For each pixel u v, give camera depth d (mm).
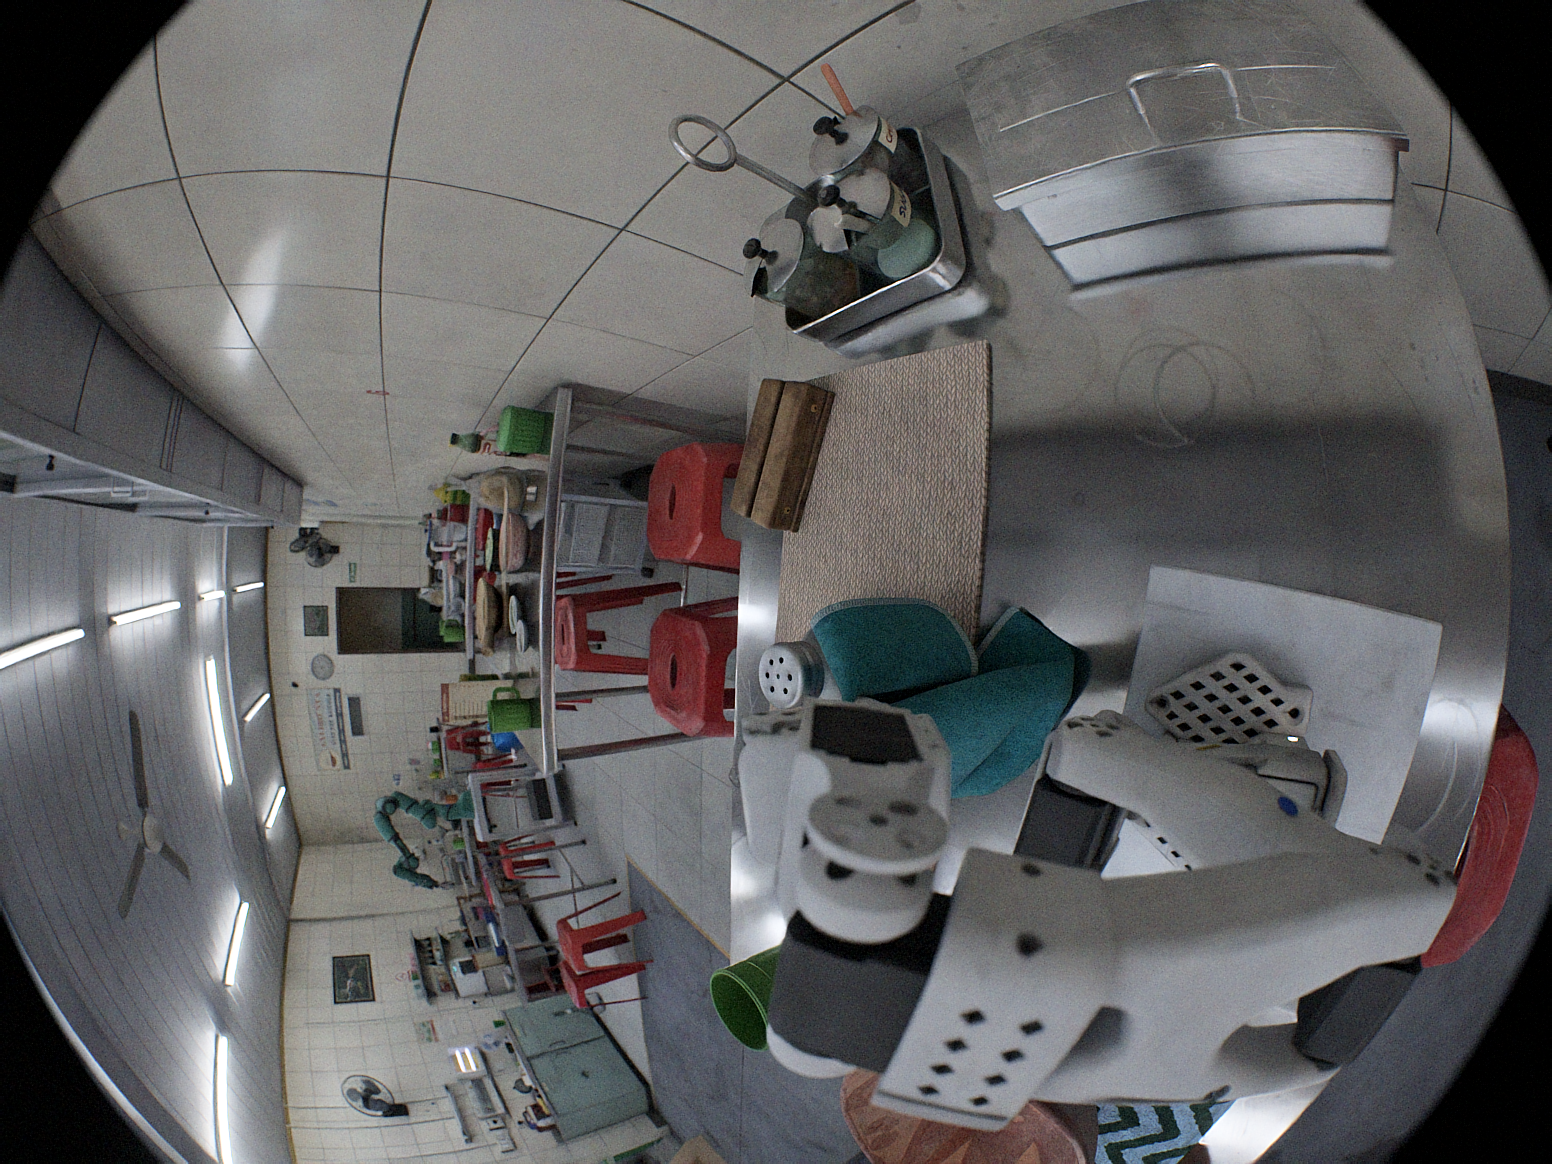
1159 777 107
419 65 187
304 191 276
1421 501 99
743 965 358
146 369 414
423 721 6370
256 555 4301
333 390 908
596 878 2999
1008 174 204
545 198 430
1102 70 139
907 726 128
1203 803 95
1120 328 226
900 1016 66
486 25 172
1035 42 163
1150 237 199
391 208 372
